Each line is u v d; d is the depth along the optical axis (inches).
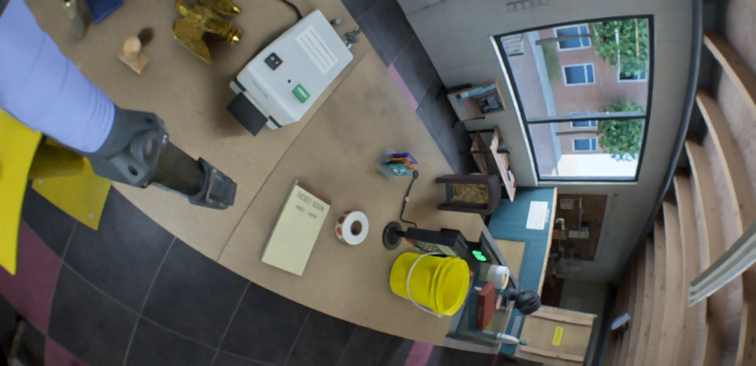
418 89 99.63
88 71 7.16
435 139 109.06
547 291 238.37
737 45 25.72
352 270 26.17
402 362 91.04
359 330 74.02
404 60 92.72
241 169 17.46
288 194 20.75
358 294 26.68
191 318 36.42
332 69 18.46
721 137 40.38
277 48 14.77
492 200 33.81
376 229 29.15
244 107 16.22
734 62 27.40
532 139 123.47
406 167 29.39
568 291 248.46
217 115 15.78
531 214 138.58
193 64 13.83
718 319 29.58
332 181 24.48
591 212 142.87
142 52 10.45
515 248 126.69
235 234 16.87
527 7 70.33
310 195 21.91
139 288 28.61
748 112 27.47
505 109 107.11
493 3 75.86
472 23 85.60
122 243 27.24
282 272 19.87
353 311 25.97
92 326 17.22
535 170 139.42
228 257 16.24
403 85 92.29
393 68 87.87
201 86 14.56
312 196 22.07
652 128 80.63
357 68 26.76
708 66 44.69
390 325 30.71
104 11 6.83
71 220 18.29
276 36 19.11
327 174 24.02
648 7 48.89
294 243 20.47
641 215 123.60
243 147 17.57
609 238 158.23
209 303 40.39
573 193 138.05
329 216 24.13
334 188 24.66
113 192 26.58
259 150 18.66
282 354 52.30
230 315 43.73
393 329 31.16
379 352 80.74
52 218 14.39
